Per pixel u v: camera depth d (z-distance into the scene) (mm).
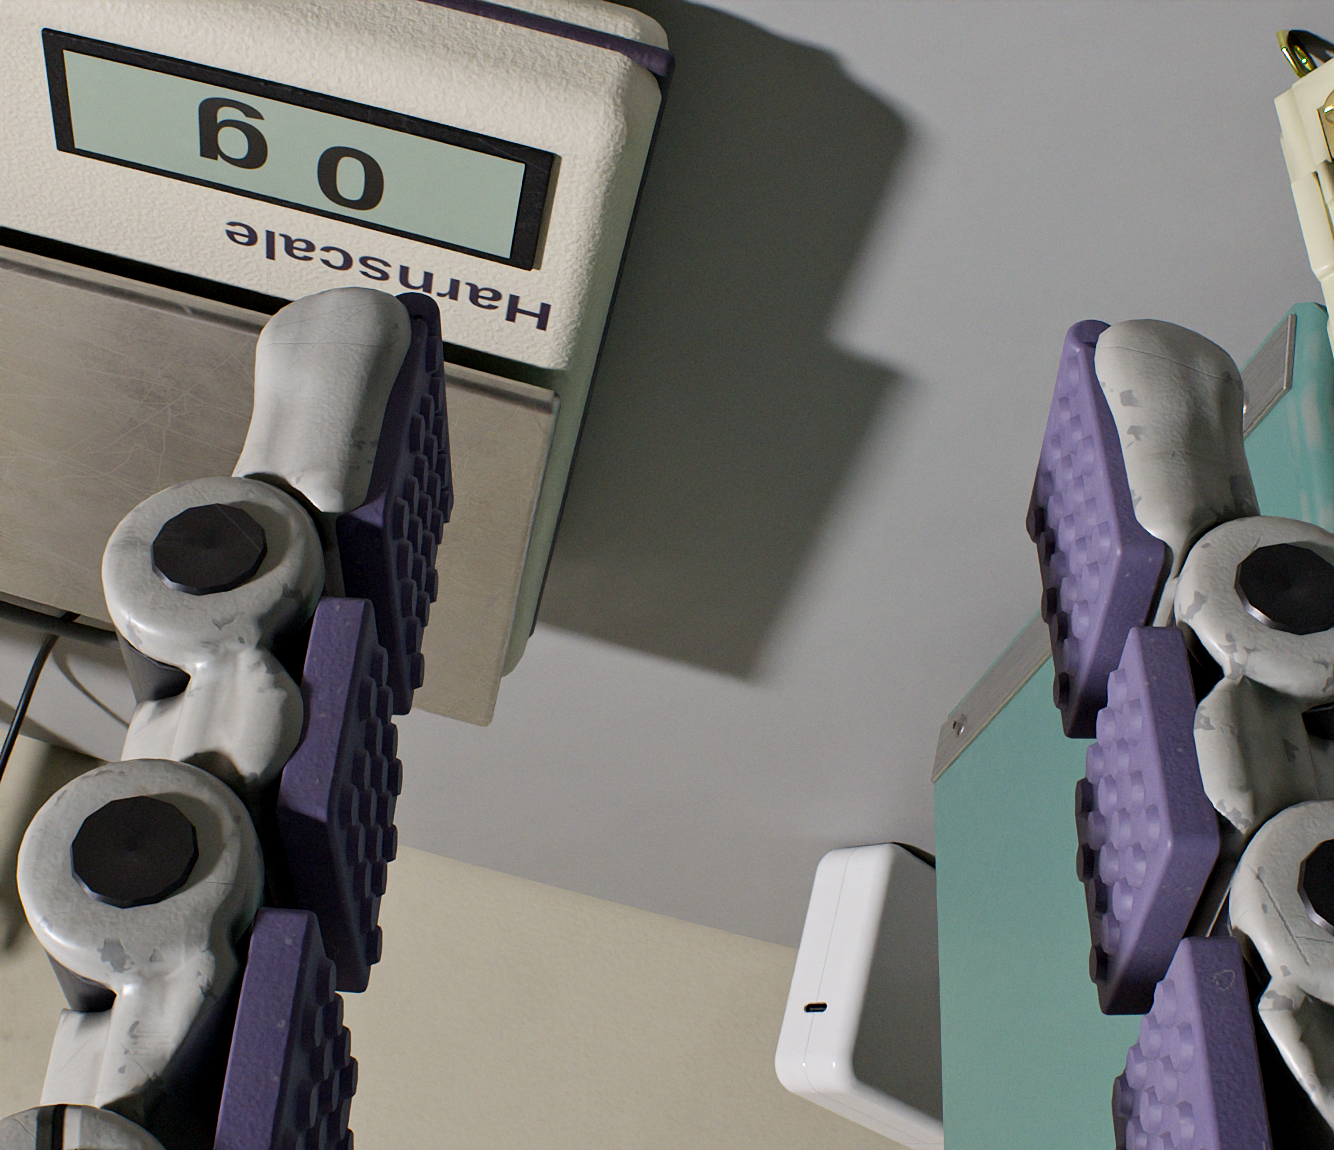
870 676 532
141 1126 111
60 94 318
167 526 135
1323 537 139
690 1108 717
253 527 135
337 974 137
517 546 404
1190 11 303
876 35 324
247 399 375
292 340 148
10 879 707
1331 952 118
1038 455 423
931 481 441
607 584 517
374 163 319
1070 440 152
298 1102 114
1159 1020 121
